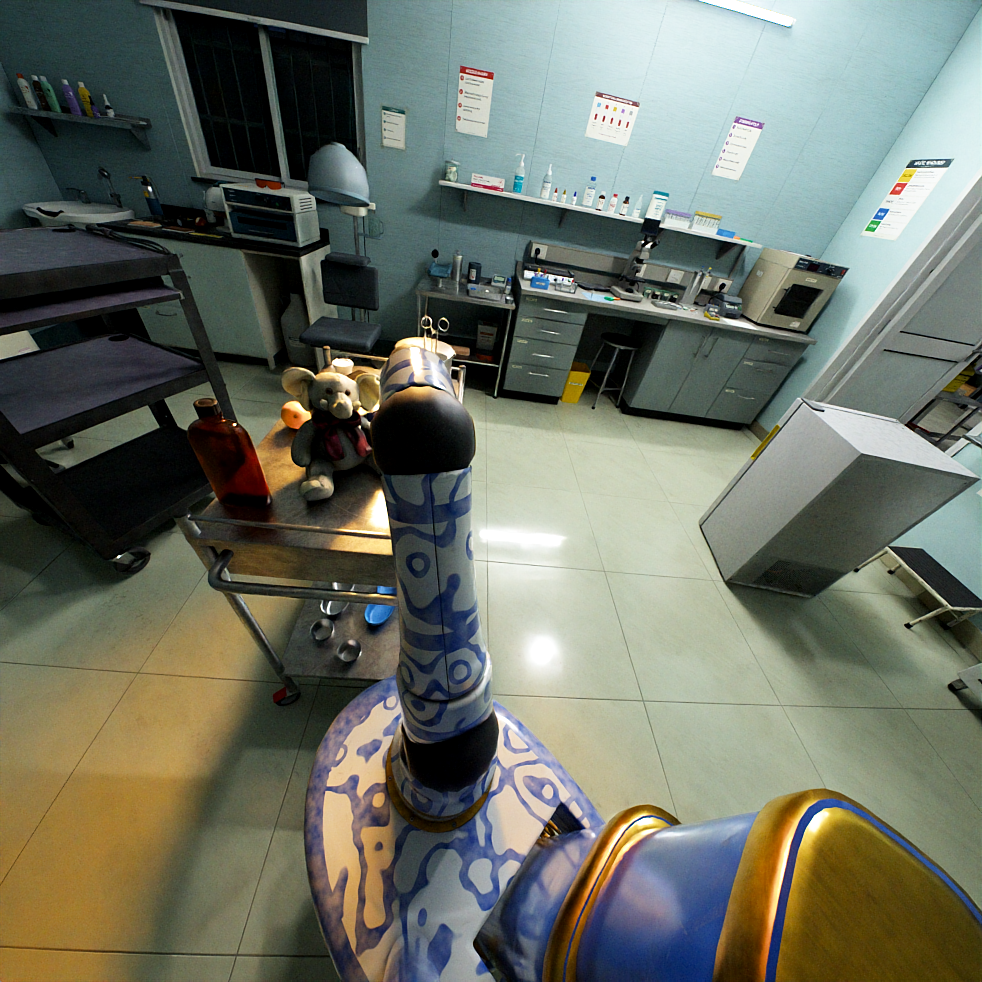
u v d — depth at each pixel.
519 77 2.117
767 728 1.327
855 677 1.539
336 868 0.424
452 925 0.403
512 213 2.579
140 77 2.083
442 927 0.400
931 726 1.419
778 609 1.761
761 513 1.678
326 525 0.659
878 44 2.002
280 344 2.866
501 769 0.522
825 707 1.419
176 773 0.989
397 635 1.147
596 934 0.239
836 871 0.150
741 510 1.814
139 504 1.423
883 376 2.660
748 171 2.412
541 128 2.272
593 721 1.262
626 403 3.069
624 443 2.748
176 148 2.311
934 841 1.125
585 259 2.736
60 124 2.209
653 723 1.285
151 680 1.146
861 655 1.629
